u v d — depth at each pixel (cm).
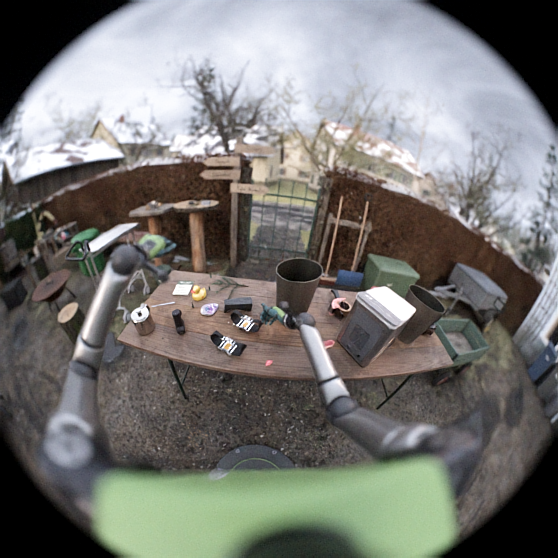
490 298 178.3
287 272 96.6
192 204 201.6
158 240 45.4
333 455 87.7
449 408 103.8
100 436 10.3
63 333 110.9
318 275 92.2
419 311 77.1
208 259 297.9
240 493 5.8
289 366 74.1
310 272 97.8
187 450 78.7
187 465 69.2
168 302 96.0
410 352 83.6
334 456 86.9
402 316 77.8
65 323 95.5
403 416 109.0
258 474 13.3
